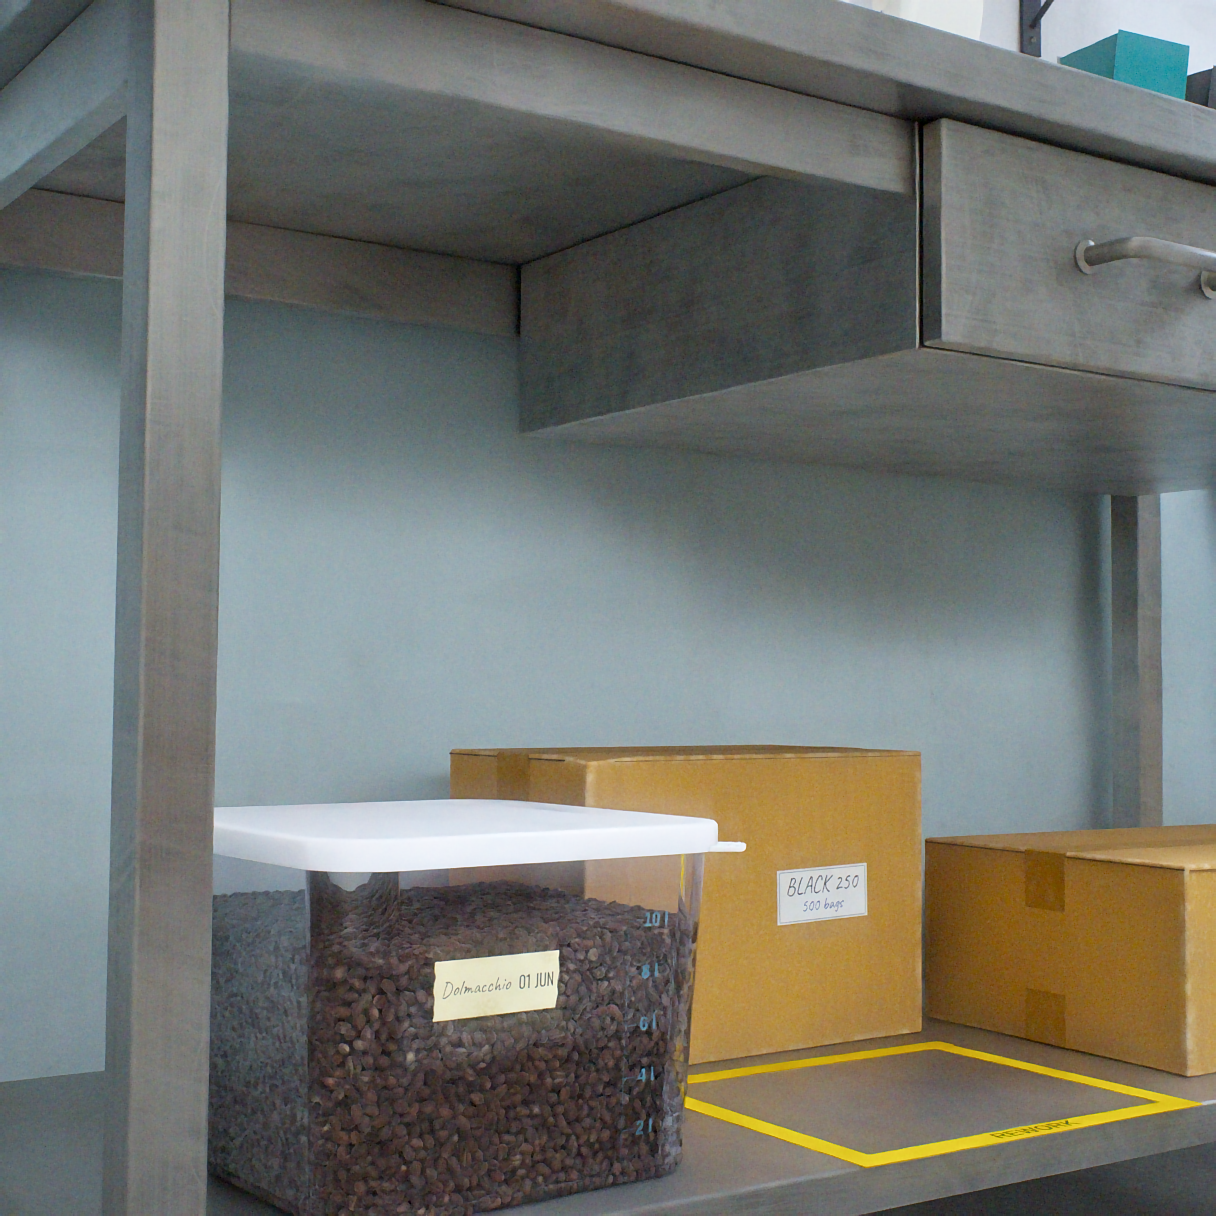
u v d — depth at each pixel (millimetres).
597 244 1482
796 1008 1472
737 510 1793
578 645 1681
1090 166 1233
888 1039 1521
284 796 1510
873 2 1922
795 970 1472
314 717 1528
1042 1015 1507
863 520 1886
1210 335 1297
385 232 1476
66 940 1404
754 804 1454
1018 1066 1412
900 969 1542
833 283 1235
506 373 1649
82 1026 1408
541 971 1023
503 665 1634
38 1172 1083
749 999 1443
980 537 1981
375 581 1566
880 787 1538
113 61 949
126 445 894
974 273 1166
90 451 1430
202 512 887
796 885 1475
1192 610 2177
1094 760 2069
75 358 1426
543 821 1140
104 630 1430
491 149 1247
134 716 870
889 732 1894
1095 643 2078
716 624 1772
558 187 1340
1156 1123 1267
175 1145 867
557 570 1671
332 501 1546
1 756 1382
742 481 1798
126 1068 861
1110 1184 1819
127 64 930
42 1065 1390
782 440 1592
